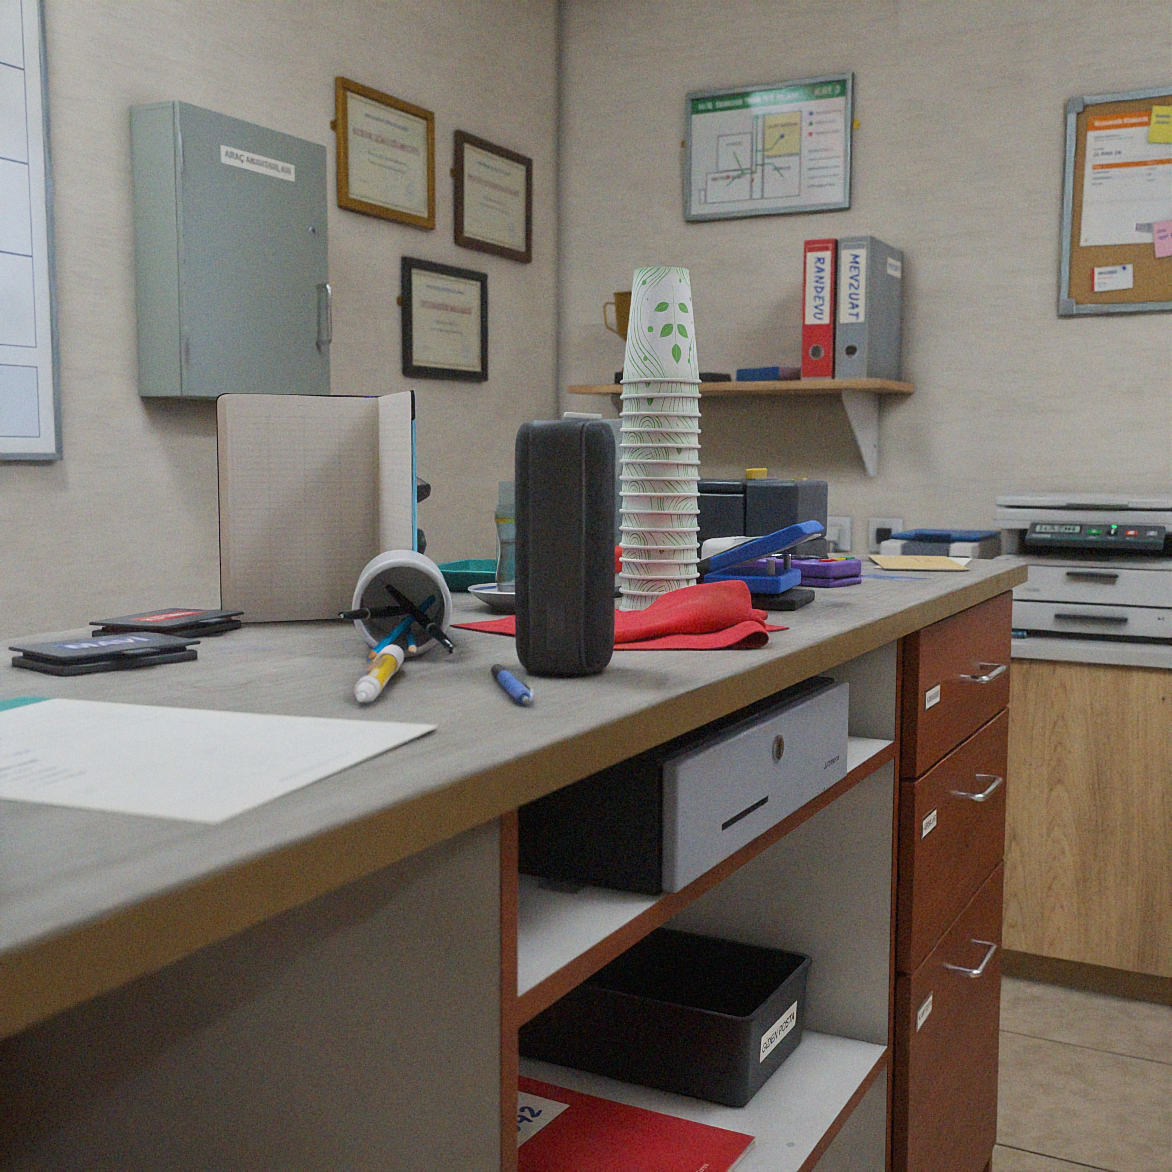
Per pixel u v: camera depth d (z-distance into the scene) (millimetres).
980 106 3247
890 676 1531
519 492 974
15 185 2214
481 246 3418
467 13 3345
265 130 2570
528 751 750
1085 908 2816
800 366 3503
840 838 1574
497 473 3569
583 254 3762
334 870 601
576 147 3745
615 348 3741
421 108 3167
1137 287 3112
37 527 2297
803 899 1601
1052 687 2808
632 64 3648
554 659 968
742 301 3560
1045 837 2841
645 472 1337
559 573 960
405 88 3138
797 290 3490
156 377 2454
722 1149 1323
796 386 3201
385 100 3047
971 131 3261
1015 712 2847
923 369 3359
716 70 3541
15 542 2260
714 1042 1415
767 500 1875
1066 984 2896
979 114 3250
